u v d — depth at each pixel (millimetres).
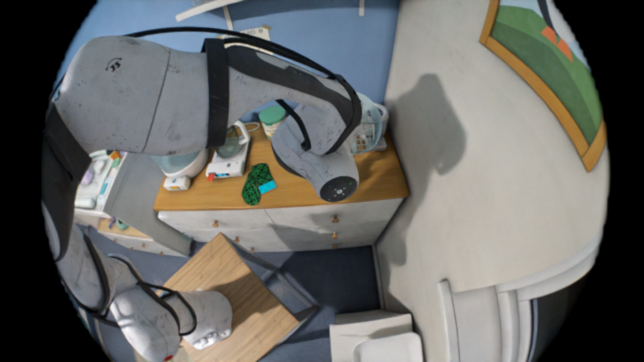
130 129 114
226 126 182
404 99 708
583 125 96
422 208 640
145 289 245
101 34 383
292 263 1388
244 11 560
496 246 295
